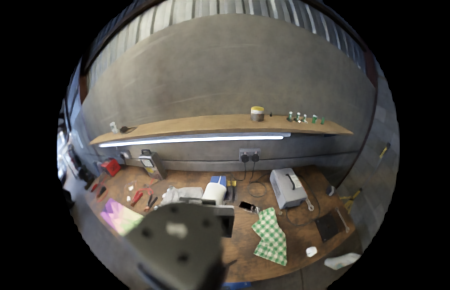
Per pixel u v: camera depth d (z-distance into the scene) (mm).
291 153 702
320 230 285
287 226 380
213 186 259
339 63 275
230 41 342
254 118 419
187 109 547
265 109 539
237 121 428
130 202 467
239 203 549
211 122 432
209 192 244
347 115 477
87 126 530
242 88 483
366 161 571
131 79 400
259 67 415
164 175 721
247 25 280
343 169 855
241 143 664
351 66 233
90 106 401
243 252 302
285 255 238
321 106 487
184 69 421
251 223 433
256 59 392
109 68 285
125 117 547
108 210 326
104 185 510
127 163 839
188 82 463
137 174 731
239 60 401
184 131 366
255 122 411
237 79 458
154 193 582
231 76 450
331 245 177
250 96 505
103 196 404
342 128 392
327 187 496
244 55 384
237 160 758
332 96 431
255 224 420
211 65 417
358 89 313
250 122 412
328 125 418
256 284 375
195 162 771
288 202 423
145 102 504
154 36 268
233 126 373
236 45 355
